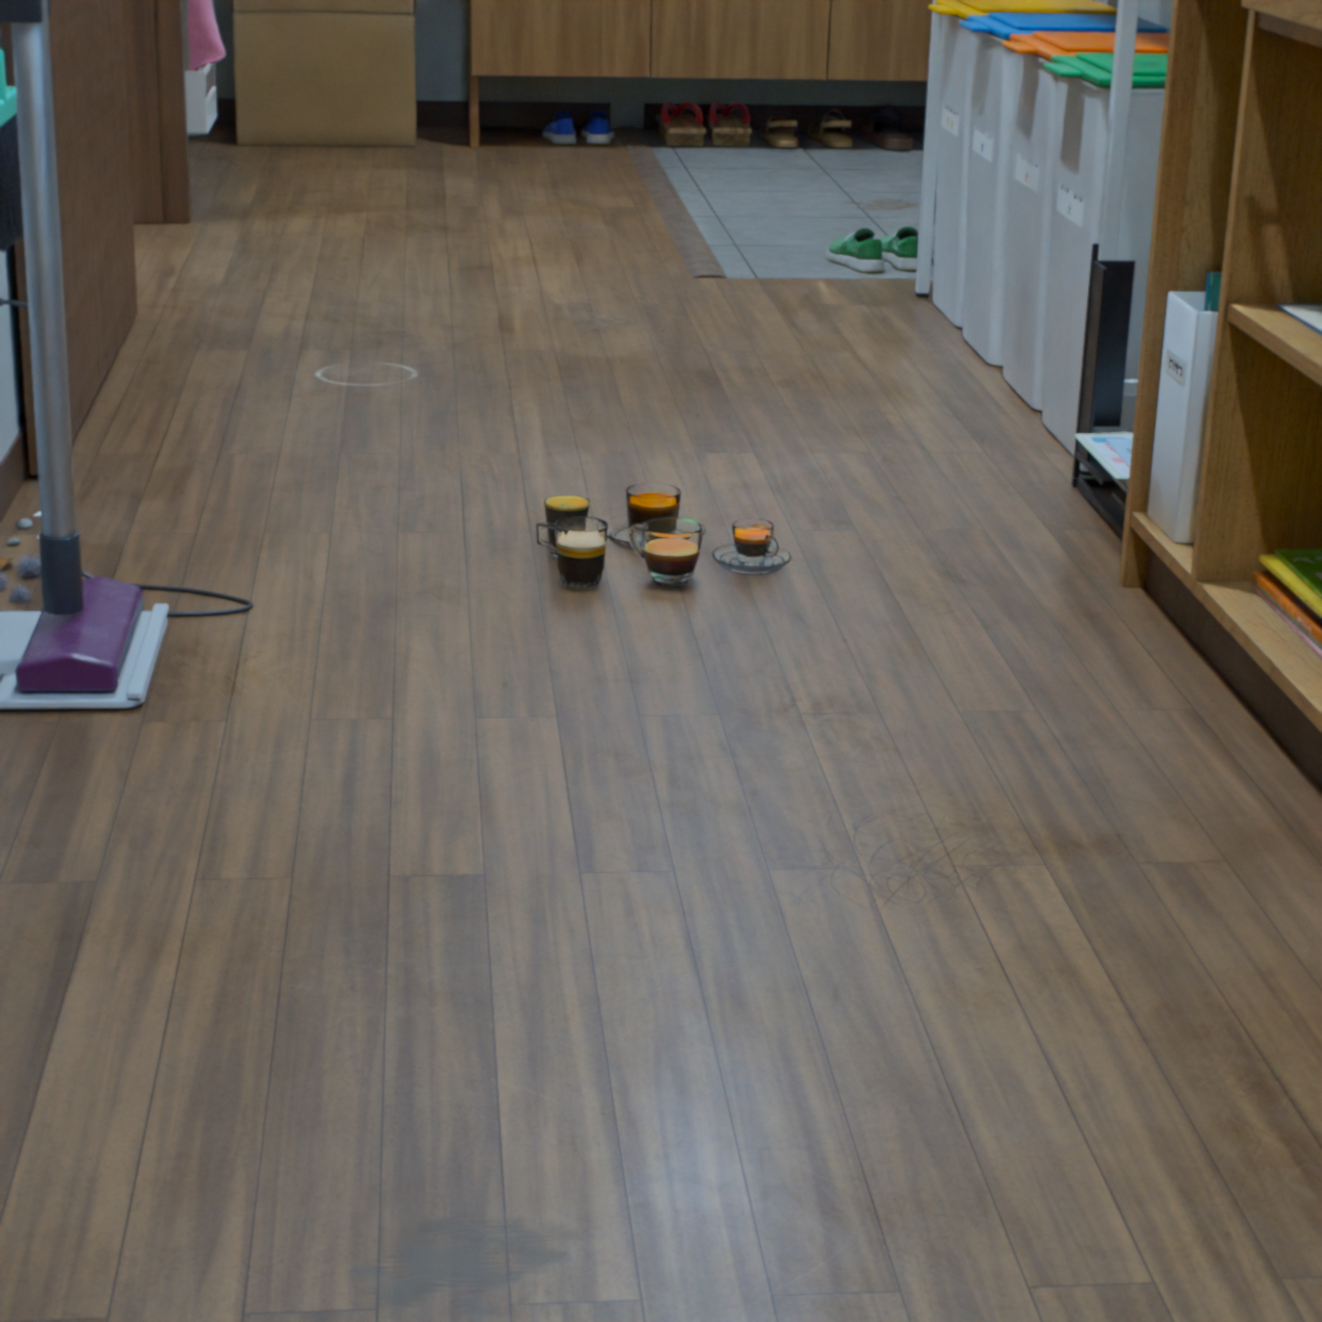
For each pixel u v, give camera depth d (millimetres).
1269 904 1908
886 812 2059
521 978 1764
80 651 2231
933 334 3803
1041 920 1872
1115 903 1904
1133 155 2968
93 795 2054
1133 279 2924
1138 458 2594
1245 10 2440
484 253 4339
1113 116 2905
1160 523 2554
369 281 4086
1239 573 2395
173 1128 1561
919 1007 1736
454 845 1977
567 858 1958
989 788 2113
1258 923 1876
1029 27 3440
